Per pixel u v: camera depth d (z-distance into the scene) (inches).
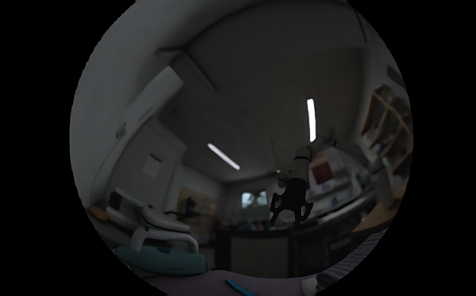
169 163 36.46
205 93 15.25
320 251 14.50
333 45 7.03
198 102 56.59
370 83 22.46
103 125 3.97
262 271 16.54
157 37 3.62
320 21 4.67
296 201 9.10
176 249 5.34
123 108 7.41
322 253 13.33
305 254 17.38
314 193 80.92
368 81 23.64
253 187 134.34
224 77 13.48
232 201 134.94
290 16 5.75
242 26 7.89
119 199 7.01
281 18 6.34
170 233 5.90
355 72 29.82
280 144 83.99
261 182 133.21
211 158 100.14
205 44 9.58
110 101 3.71
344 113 56.14
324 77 40.74
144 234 3.40
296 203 8.95
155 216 10.00
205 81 13.26
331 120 62.88
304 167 12.81
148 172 26.25
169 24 3.14
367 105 34.63
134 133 23.00
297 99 54.01
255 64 12.02
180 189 89.12
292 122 66.89
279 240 26.13
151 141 31.58
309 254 16.08
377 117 26.18
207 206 108.49
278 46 9.74
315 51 9.02
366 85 27.58
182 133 75.14
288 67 41.01
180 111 60.38
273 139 79.57
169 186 32.15
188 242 6.65
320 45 7.98
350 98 45.44
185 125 69.27
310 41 8.05
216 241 36.80
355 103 46.95
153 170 28.51
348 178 64.01
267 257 21.88
